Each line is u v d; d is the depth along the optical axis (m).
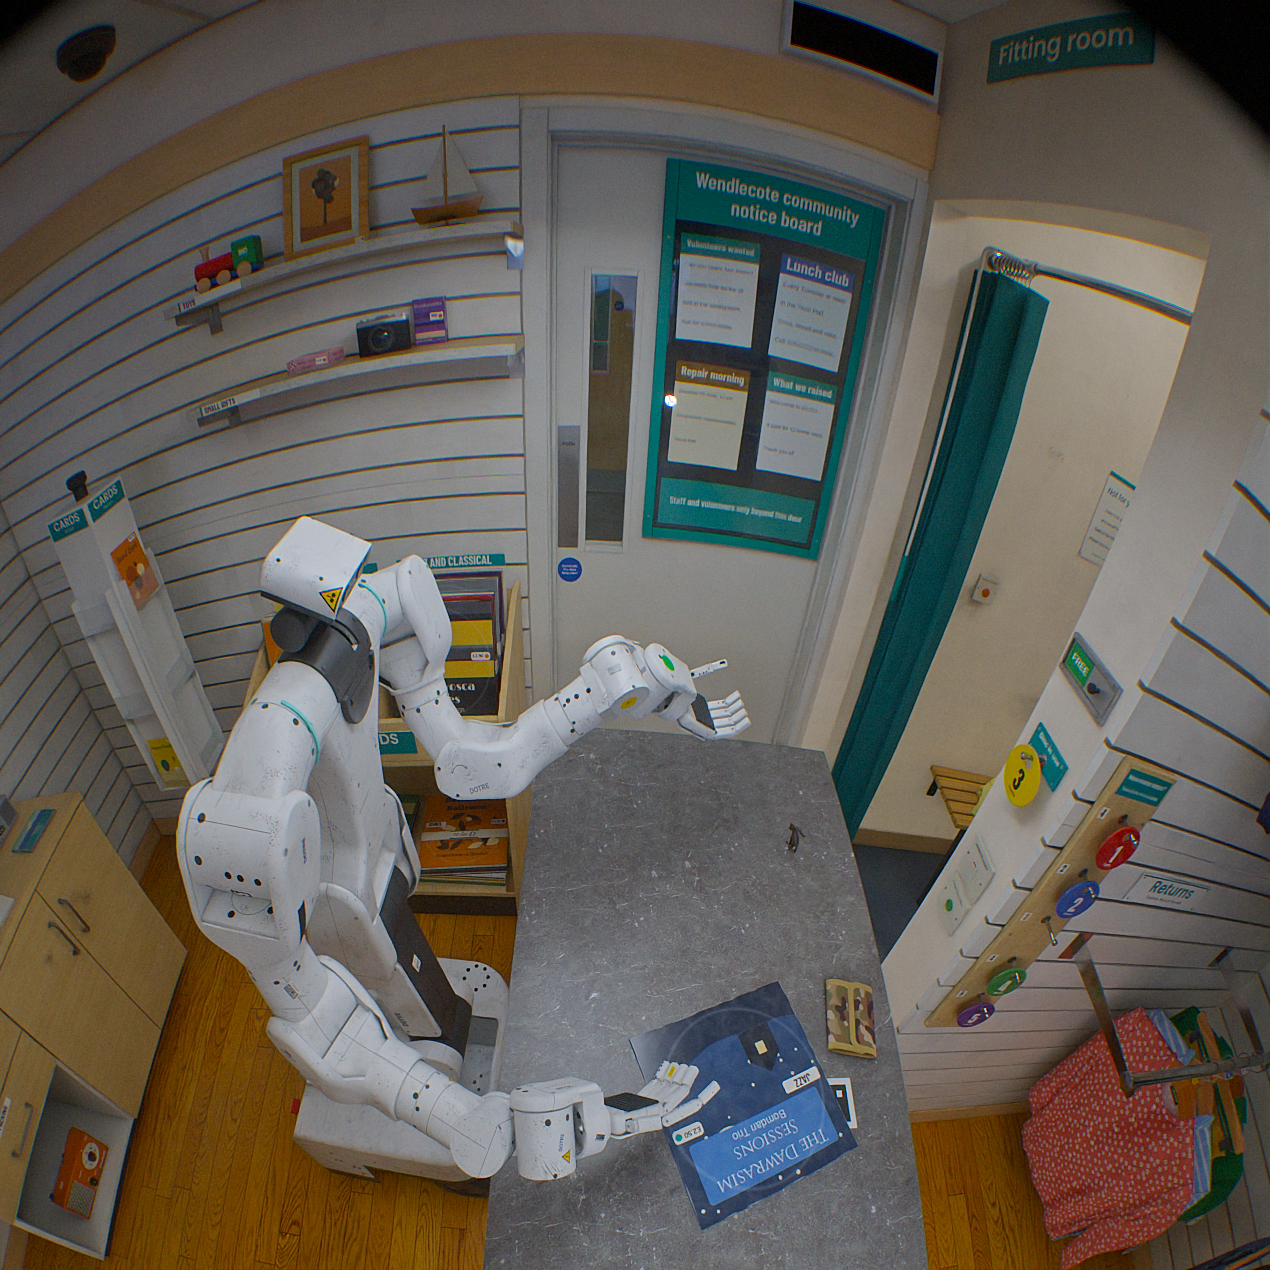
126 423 0.989
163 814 2.245
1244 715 0.480
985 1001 1.118
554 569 1.620
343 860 0.815
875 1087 0.974
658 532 1.525
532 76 0.492
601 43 0.425
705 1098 0.744
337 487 1.295
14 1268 1.296
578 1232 0.853
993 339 0.764
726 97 0.513
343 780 0.695
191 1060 1.809
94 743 1.809
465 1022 1.350
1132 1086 0.754
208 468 1.173
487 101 0.541
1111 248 0.484
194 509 1.268
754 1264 0.829
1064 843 0.755
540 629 1.692
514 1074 0.978
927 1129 1.761
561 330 1.086
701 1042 1.009
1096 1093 1.155
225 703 1.831
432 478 1.307
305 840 0.562
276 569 0.480
